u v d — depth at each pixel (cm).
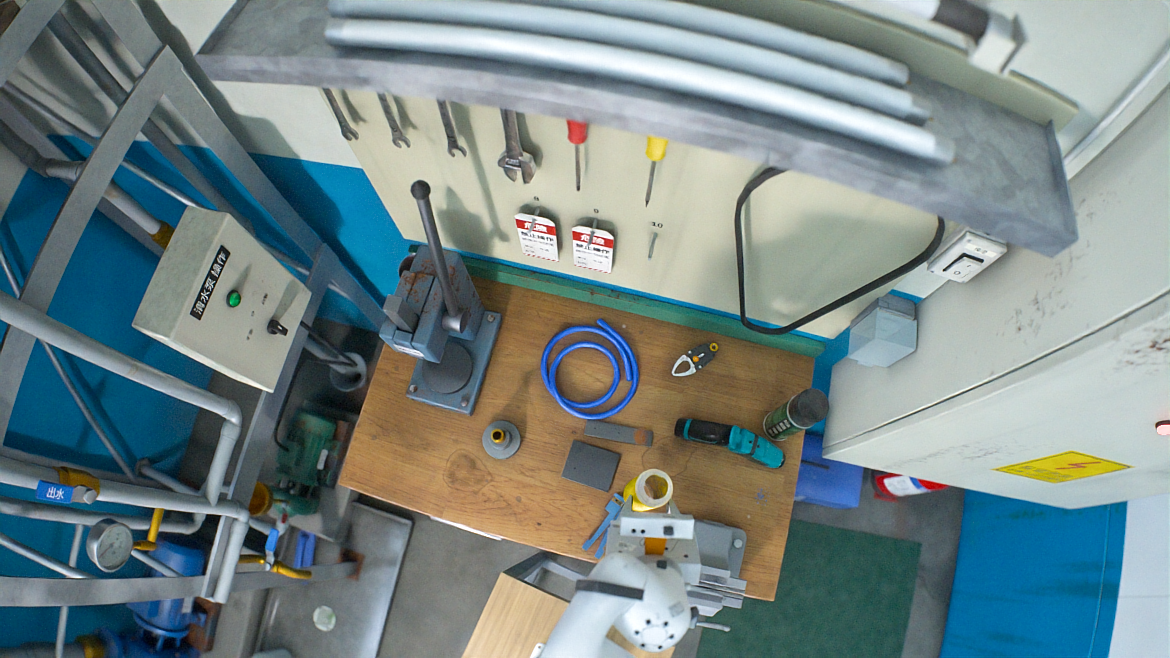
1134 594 90.5
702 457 112.1
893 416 88.2
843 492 174.2
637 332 120.9
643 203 82.3
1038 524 140.3
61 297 124.1
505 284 124.7
